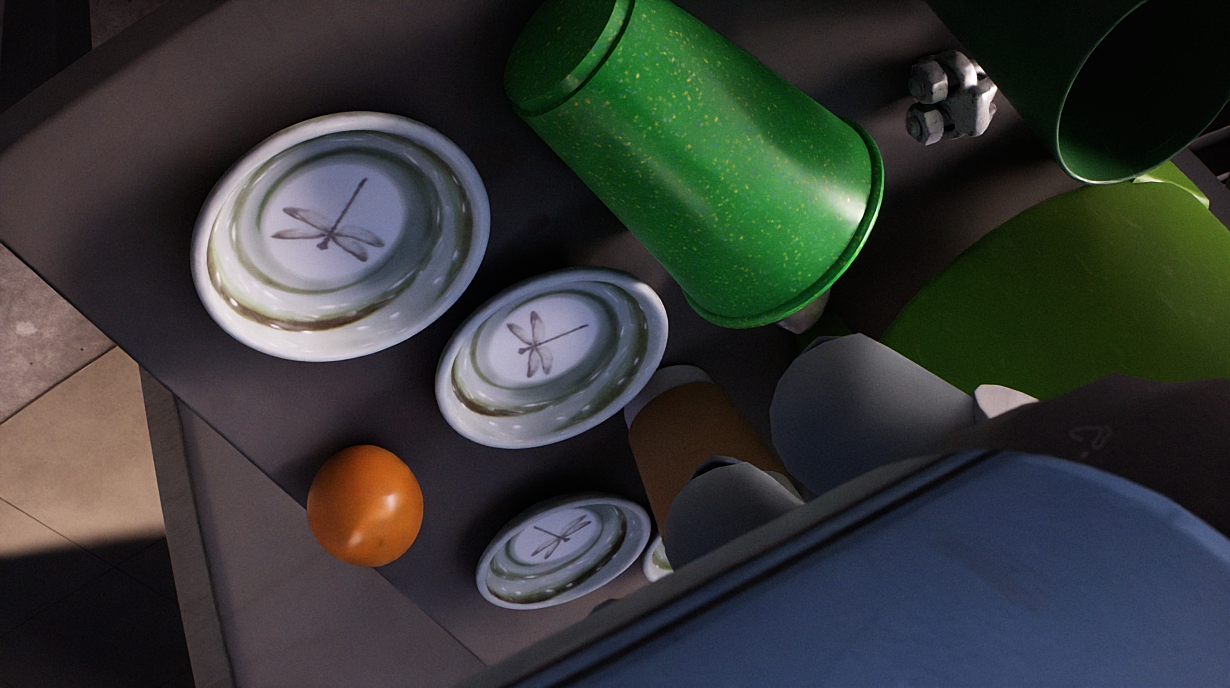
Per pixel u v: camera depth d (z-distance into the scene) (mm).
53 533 1506
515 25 264
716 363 446
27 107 243
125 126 248
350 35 250
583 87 239
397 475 391
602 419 417
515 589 537
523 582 540
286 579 925
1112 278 314
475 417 397
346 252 310
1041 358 324
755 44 295
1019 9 227
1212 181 767
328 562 916
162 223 282
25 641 1723
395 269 323
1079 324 316
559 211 336
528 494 490
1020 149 375
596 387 412
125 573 1667
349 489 382
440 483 456
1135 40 256
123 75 235
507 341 376
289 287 313
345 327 331
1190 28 236
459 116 287
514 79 257
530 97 248
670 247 291
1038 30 223
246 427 377
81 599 1682
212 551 965
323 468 393
